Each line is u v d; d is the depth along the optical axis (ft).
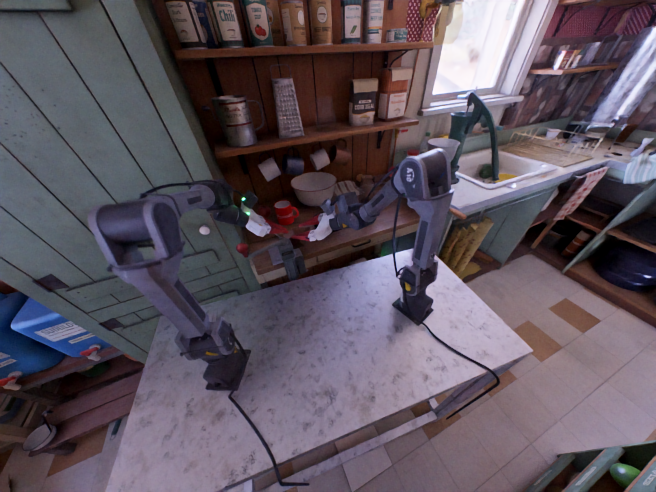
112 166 1.875
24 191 1.749
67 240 2.063
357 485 3.273
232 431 1.502
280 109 2.859
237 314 2.204
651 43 4.024
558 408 3.901
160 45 1.851
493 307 5.490
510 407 3.941
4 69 1.384
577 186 4.691
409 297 1.973
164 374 1.800
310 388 1.679
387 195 1.691
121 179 1.953
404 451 3.562
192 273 2.827
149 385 1.742
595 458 2.731
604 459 2.600
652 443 2.356
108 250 0.999
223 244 2.757
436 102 4.551
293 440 1.453
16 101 1.475
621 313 5.224
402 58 3.541
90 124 1.676
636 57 4.209
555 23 4.293
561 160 4.723
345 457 3.202
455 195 3.796
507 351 1.824
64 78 1.498
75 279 2.298
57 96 1.532
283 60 2.949
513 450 3.517
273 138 3.081
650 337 4.772
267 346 1.942
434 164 1.325
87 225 2.056
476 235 4.067
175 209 1.246
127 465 1.394
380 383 1.685
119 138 1.788
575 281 5.987
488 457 3.468
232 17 2.100
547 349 4.672
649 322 4.980
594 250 6.001
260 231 2.191
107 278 2.426
